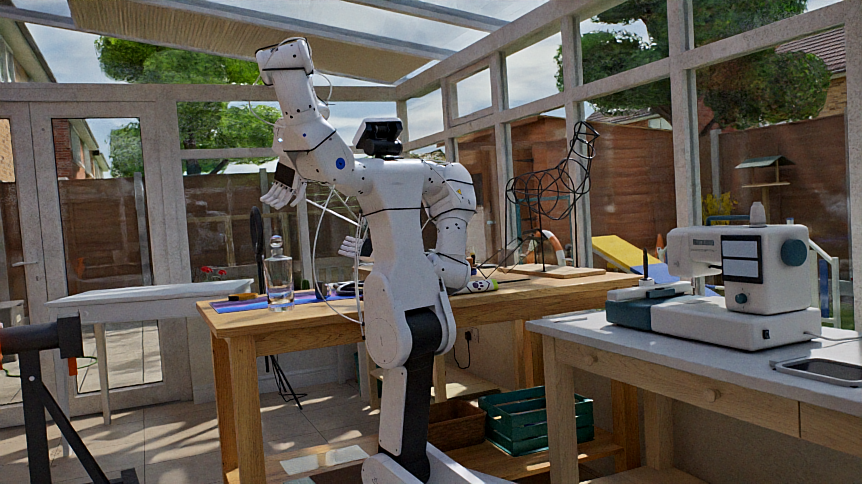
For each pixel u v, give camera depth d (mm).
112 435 4032
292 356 4875
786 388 1385
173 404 4644
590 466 3063
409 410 1915
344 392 4662
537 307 2459
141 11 4012
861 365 1449
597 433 2780
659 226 9199
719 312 1771
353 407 4284
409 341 1821
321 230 10481
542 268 2923
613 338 1947
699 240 1870
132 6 3934
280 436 3806
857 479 1907
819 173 7479
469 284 2368
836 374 1419
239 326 1986
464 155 10582
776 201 8016
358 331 2196
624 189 8954
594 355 2052
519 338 3373
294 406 4396
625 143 8942
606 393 2936
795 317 1701
